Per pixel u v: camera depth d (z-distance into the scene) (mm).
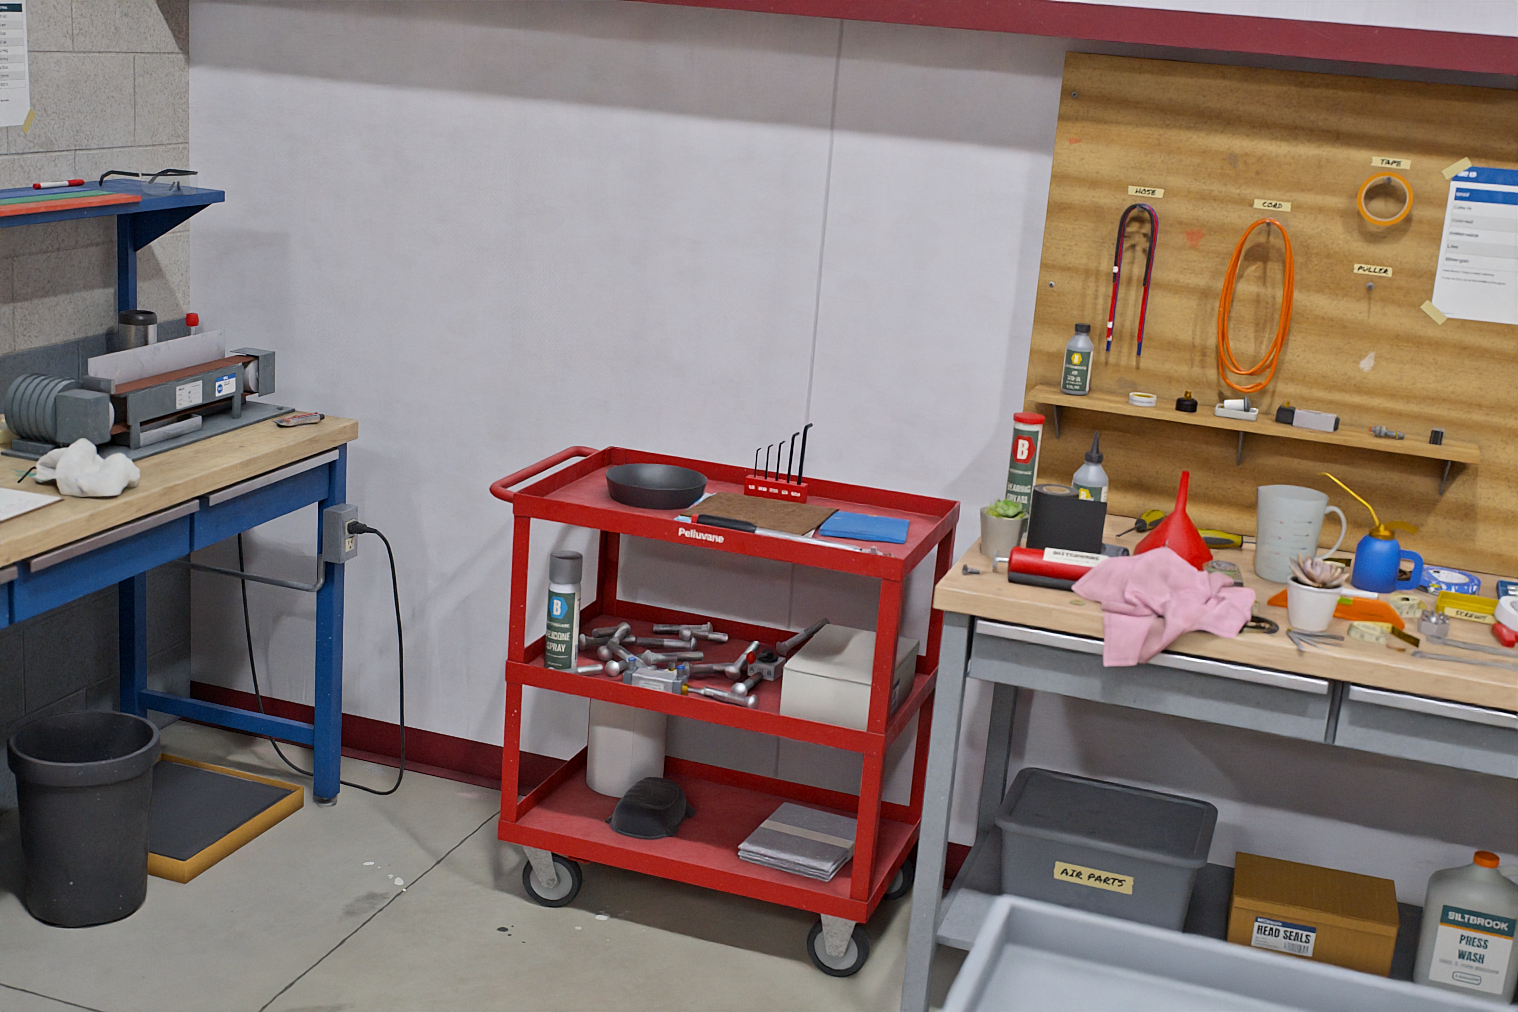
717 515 3614
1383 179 3415
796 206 3847
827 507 3747
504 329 4126
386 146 4115
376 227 4169
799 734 3479
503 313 4117
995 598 3126
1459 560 3528
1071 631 3098
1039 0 3404
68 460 3248
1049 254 3642
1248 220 3508
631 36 3876
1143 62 3503
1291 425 3489
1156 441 3659
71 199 3543
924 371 3841
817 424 3942
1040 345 3689
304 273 4255
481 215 4080
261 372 3944
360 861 3942
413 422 4253
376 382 4260
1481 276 3400
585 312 4054
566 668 3706
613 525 3502
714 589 4108
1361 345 3495
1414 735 2986
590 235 4008
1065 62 3548
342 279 4227
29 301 3842
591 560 4189
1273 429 3454
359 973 3498
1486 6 3351
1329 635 3042
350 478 4341
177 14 4157
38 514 3133
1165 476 3669
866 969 3669
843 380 3901
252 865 3885
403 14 4029
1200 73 3475
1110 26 3374
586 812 3899
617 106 3921
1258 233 3508
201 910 3682
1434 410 3480
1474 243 3391
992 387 3803
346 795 4255
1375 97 3388
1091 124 3559
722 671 3778
